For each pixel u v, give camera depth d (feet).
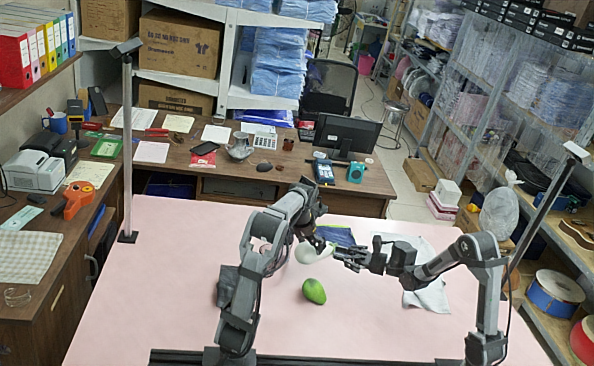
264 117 9.353
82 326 3.812
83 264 5.388
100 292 4.171
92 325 3.839
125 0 7.889
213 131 8.104
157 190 7.551
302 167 7.546
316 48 17.955
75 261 5.071
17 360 4.323
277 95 9.199
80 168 6.301
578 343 7.407
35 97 6.961
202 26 8.368
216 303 4.238
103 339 3.738
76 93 8.574
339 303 4.604
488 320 3.562
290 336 4.117
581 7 8.961
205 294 4.384
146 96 8.854
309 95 11.412
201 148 7.378
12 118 6.328
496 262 3.507
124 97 4.038
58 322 4.759
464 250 3.617
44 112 7.359
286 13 8.050
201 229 5.270
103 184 6.067
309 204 3.938
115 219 7.097
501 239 9.063
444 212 11.445
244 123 8.743
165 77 8.523
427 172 13.212
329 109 11.619
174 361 3.600
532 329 8.584
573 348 7.509
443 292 4.990
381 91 21.050
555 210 8.920
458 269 5.480
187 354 3.656
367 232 5.833
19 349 4.244
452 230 6.254
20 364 4.356
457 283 5.237
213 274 4.647
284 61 9.072
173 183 7.813
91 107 7.947
